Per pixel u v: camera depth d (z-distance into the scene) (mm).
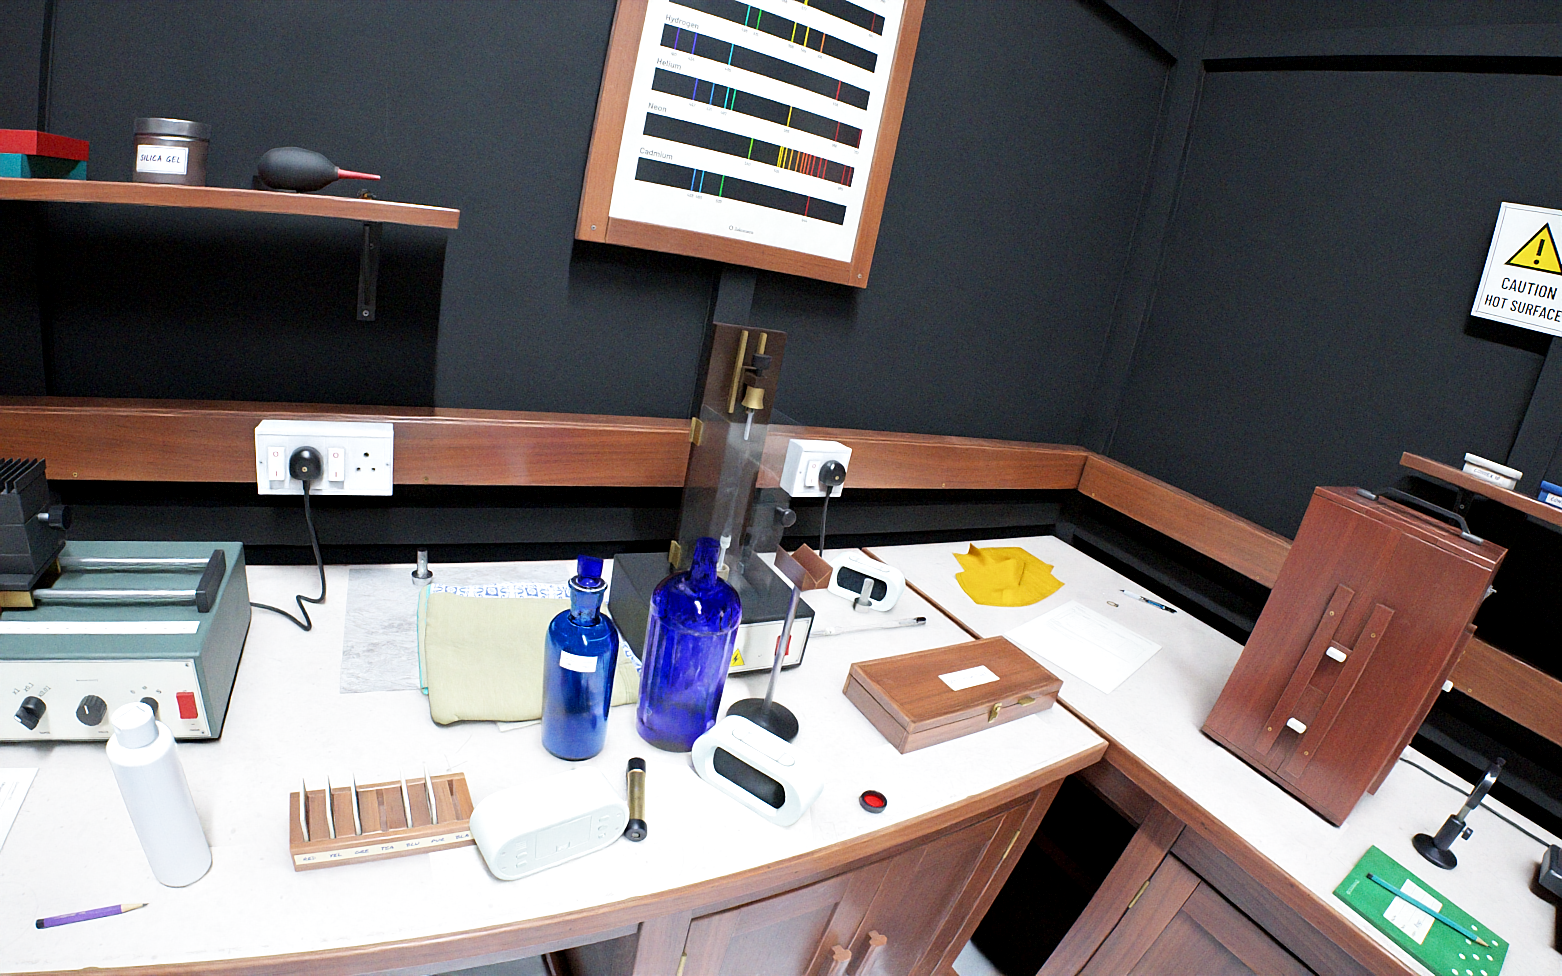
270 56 670
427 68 764
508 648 789
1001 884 958
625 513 1122
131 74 598
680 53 864
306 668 698
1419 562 642
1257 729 816
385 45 728
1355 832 692
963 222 1237
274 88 688
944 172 1176
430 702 678
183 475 733
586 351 1016
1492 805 750
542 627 861
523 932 477
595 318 1003
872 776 735
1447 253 887
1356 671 694
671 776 682
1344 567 727
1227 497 1303
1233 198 1258
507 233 898
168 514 787
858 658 977
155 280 702
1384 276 993
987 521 1555
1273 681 803
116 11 561
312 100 715
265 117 696
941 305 1287
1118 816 1482
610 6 831
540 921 484
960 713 801
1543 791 708
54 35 535
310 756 581
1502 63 753
